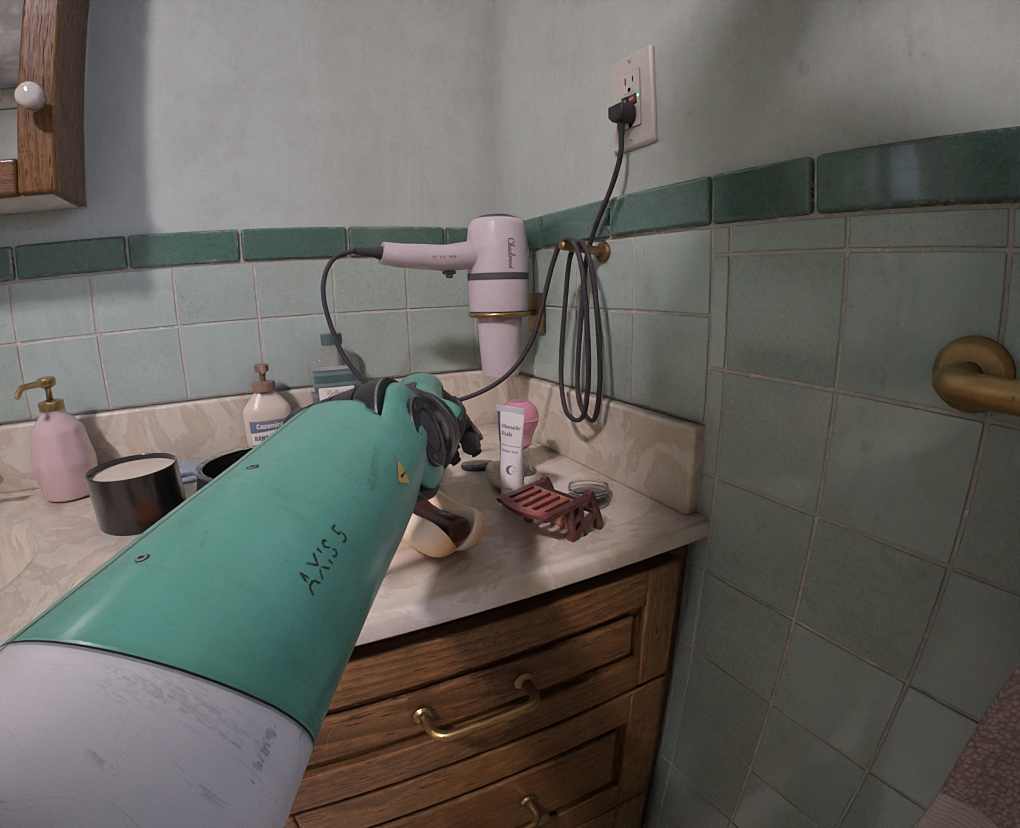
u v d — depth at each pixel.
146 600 0.090
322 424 0.202
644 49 0.463
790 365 0.391
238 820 0.069
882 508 0.334
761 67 0.362
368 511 0.172
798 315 0.377
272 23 0.592
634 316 0.554
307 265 0.699
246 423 0.660
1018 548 0.250
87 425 0.588
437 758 0.413
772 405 0.412
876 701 0.341
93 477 0.468
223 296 0.654
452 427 0.316
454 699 0.408
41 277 0.532
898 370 0.312
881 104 0.288
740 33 0.369
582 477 0.625
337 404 0.227
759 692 0.452
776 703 0.434
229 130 0.609
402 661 0.373
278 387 0.718
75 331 0.568
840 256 0.336
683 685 0.555
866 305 0.325
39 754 0.053
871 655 0.346
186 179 0.599
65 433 0.520
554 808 0.518
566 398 0.677
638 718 0.540
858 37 0.286
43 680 0.064
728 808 0.499
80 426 0.545
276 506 0.139
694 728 0.544
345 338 0.750
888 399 0.323
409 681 0.380
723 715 0.499
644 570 0.483
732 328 0.438
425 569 0.417
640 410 0.556
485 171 0.798
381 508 0.181
